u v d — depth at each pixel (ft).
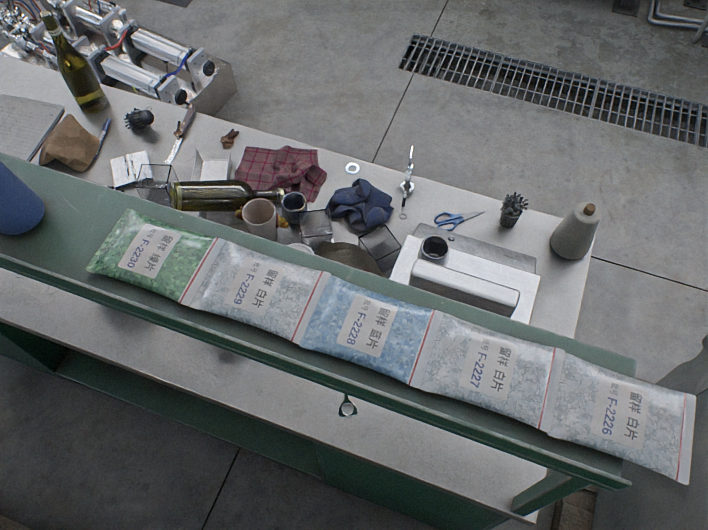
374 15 10.521
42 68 5.852
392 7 10.632
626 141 9.040
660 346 7.353
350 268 3.125
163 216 3.292
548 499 3.194
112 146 5.345
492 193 8.542
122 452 6.701
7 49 9.167
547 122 9.236
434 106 9.407
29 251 3.177
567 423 2.651
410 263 4.334
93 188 3.390
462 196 5.067
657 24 10.342
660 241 8.130
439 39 10.206
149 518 6.354
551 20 10.455
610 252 8.041
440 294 3.181
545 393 2.725
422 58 10.492
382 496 5.492
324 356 2.877
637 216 8.340
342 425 4.080
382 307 2.912
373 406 4.147
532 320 4.481
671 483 4.397
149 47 8.783
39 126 5.450
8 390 7.064
